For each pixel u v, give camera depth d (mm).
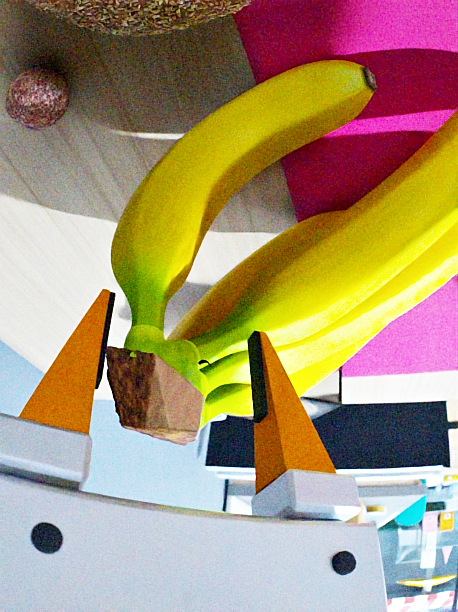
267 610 80
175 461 1125
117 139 245
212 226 306
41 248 344
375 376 501
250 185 269
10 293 412
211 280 363
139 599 72
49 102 191
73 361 115
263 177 262
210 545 86
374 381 515
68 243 335
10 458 87
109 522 81
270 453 127
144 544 81
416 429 1070
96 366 117
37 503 77
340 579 90
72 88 214
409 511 3300
